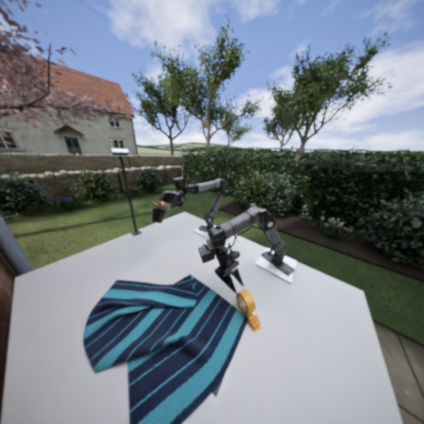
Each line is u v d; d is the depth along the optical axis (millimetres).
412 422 784
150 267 755
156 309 556
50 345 443
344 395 379
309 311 581
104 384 376
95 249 865
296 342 482
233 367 418
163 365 413
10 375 383
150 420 328
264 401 363
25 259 816
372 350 472
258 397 369
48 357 418
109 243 925
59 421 323
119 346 441
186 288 634
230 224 573
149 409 342
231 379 396
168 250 889
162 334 480
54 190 3345
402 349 1087
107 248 879
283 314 565
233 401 361
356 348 475
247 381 394
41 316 516
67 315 524
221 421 333
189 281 677
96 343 451
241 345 467
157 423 325
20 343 444
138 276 698
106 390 367
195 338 473
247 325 522
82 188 3282
